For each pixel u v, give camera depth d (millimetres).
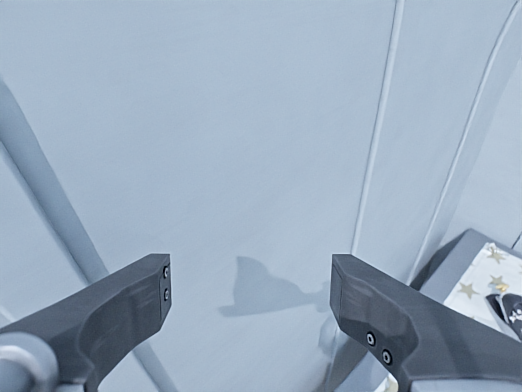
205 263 233
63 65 120
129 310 119
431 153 474
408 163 426
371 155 331
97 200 156
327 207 326
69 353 81
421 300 111
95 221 160
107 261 175
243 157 210
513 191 696
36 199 132
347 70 243
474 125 550
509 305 582
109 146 148
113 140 148
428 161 481
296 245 317
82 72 126
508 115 637
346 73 244
